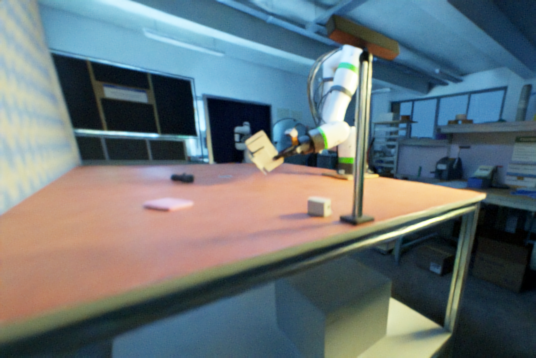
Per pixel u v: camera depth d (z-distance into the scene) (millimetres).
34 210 562
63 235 428
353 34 438
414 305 1735
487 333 1491
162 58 5434
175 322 1157
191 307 339
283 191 897
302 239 449
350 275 1071
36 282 291
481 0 3424
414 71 6044
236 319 1191
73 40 4632
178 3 3590
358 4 3279
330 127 1077
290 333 1055
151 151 3492
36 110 930
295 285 978
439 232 2749
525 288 2007
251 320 1189
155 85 3372
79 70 2934
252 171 1500
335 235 482
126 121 3271
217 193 821
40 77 1101
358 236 544
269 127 3934
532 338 1469
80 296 266
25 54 953
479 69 6530
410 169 3038
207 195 785
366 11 3954
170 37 4347
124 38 5020
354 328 945
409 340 1103
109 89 3104
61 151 1156
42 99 1047
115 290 278
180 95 3571
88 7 4337
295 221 552
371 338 1045
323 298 902
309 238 455
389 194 915
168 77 3441
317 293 931
